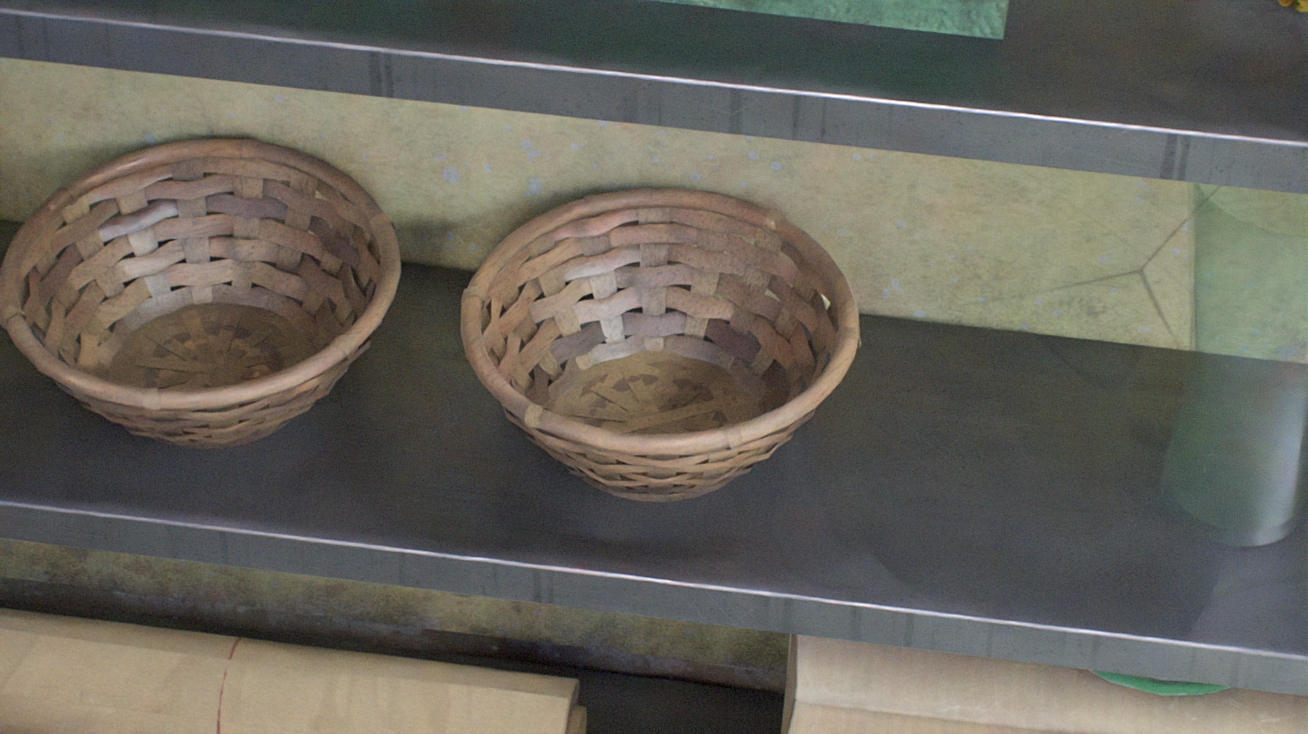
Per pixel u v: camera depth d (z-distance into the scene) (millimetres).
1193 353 1810
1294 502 1723
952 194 1775
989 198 1773
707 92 1460
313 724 1942
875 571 1680
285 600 2072
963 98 1452
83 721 1962
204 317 1810
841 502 1718
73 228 1782
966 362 1801
